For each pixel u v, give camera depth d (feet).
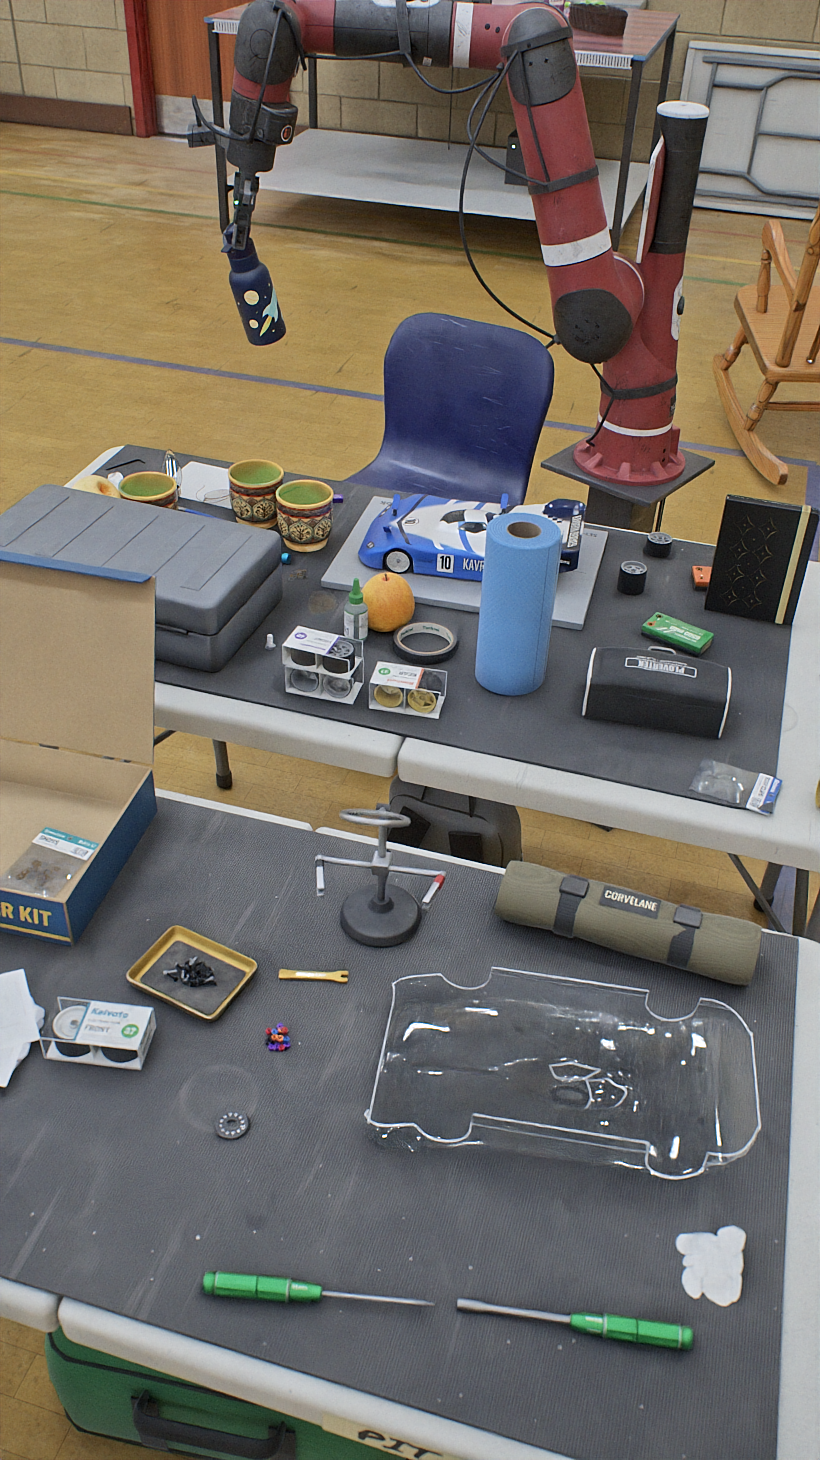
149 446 12.757
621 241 19.261
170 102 23.420
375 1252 3.291
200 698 5.265
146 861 4.444
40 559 4.290
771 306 12.985
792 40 19.677
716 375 14.076
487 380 8.750
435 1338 3.114
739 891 7.858
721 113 20.309
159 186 20.854
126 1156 3.492
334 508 6.663
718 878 7.946
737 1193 3.469
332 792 8.485
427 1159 3.520
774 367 12.373
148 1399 4.714
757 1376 3.067
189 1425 4.552
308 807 8.352
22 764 4.671
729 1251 3.286
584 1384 3.037
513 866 4.214
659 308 6.773
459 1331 3.130
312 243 18.588
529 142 5.859
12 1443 5.111
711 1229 3.379
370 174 19.044
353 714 5.191
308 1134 3.571
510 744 5.067
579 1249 3.319
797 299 11.528
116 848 4.318
